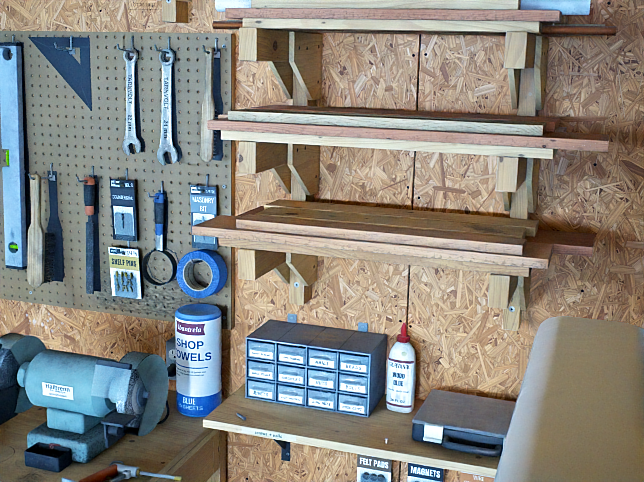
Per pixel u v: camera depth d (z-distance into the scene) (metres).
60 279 2.291
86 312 2.316
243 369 2.193
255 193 2.084
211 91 1.989
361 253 1.648
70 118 2.181
